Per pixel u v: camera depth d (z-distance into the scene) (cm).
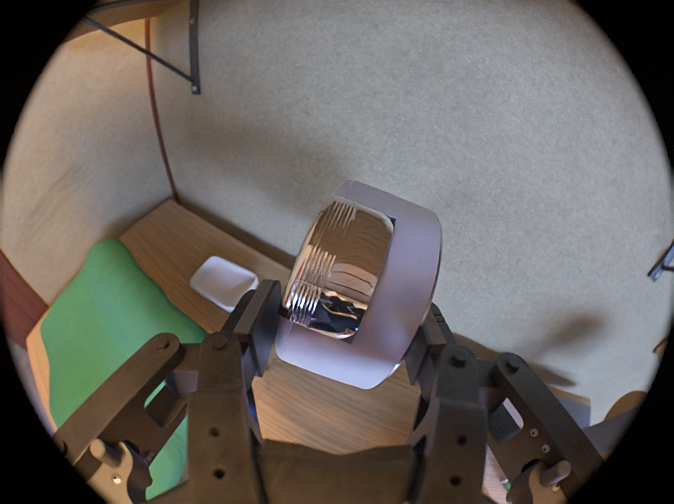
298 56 16.3
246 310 7.6
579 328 17.1
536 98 10.0
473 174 16.3
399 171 19.6
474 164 15.8
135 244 31.2
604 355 15.7
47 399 8.9
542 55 7.7
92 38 10.6
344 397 21.2
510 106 11.5
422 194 19.8
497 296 21.8
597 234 11.8
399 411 20.3
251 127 24.0
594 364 17.4
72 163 19.2
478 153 15.1
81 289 21.6
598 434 7.6
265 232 35.4
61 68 8.9
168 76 23.9
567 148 10.5
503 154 14.0
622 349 13.2
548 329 20.0
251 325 7.0
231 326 7.3
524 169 13.6
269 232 34.9
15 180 9.0
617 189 8.8
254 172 28.4
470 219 18.8
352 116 18.3
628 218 8.9
